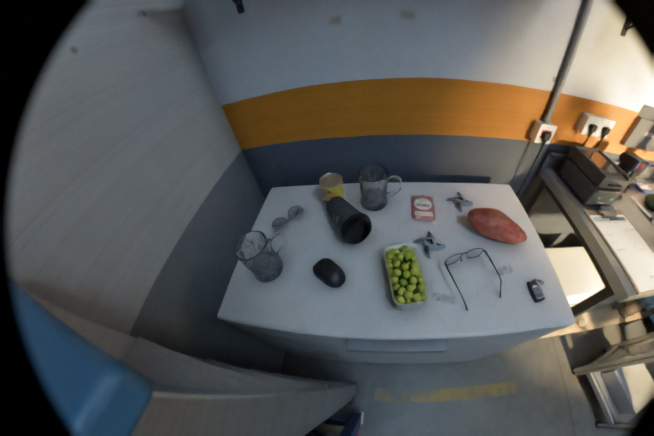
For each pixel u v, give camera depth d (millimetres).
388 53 512
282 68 562
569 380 802
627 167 474
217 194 686
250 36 480
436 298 489
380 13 428
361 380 1048
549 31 363
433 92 585
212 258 660
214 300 655
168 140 461
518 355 978
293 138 764
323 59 539
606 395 599
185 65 464
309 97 637
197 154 577
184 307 520
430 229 626
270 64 551
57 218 214
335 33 478
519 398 828
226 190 735
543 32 371
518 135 638
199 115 562
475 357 832
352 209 597
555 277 460
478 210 554
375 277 547
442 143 722
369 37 481
